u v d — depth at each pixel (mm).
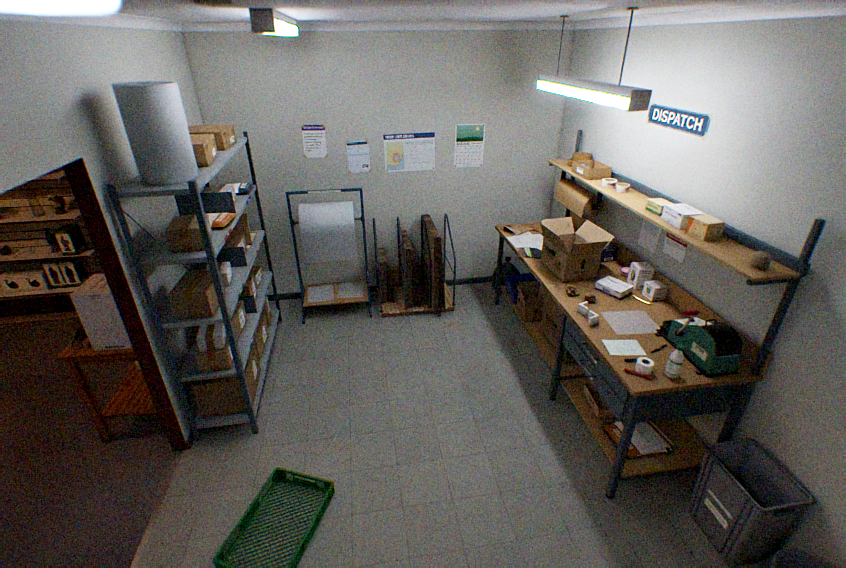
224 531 2569
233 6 2069
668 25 2915
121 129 2540
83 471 2936
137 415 3374
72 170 2170
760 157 2335
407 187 4534
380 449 3078
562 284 3316
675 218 2637
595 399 3207
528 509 2678
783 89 2183
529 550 2462
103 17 2401
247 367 3203
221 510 2684
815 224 2022
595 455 3022
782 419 2333
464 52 4039
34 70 1867
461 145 4422
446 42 3978
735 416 2559
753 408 2505
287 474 2830
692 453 2787
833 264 2019
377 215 4621
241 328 3356
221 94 3882
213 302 2793
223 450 3080
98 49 2369
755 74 2325
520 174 4665
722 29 2504
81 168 2172
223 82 3843
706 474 2456
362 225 4317
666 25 2932
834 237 2005
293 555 2357
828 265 2040
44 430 3250
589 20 3719
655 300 3100
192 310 2732
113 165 2424
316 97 4014
